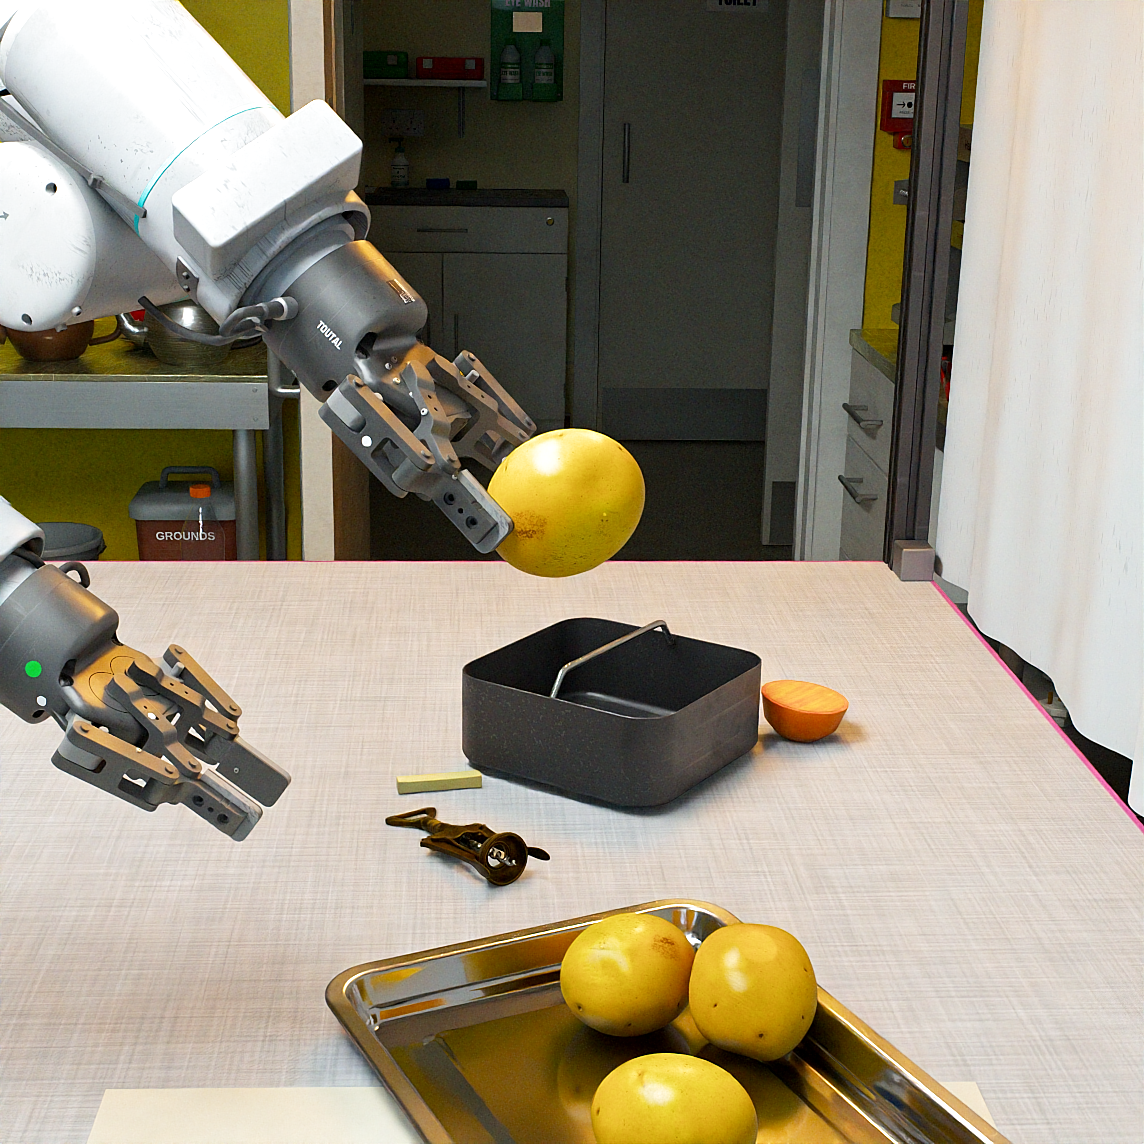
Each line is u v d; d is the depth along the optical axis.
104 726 0.953
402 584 1.940
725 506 5.808
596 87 6.298
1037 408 1.691
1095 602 1.526
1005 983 1.149
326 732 1.534
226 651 1.726
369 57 6.041
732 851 1.326
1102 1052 1.073
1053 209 1.642
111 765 0.924
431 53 6.255
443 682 1.655
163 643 1.745
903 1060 1.001
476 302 6.179
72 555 3.268
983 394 1.888
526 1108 0.993
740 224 6.473
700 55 6.300
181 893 1.248
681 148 6.387
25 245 0.965
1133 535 1.472
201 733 1.023
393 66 6.055
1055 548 1.673
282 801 1.397
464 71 6.056
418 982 1.096
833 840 1.347
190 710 0.992
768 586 1.956
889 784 1.449
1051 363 1.656
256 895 1.247
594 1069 1.032
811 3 4.922
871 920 1.227
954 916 1.235
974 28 3.410
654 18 6.257
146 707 0.960
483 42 6.253
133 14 0.924
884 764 1.488
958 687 1.665
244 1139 0.969
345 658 1.712
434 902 1.242
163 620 1.811
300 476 3.579
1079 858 1.325
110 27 0.918
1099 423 1.536
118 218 0.975
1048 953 1.188
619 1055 1.046
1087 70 1.564
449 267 6.140
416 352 0.949
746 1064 1.039
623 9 6.244
